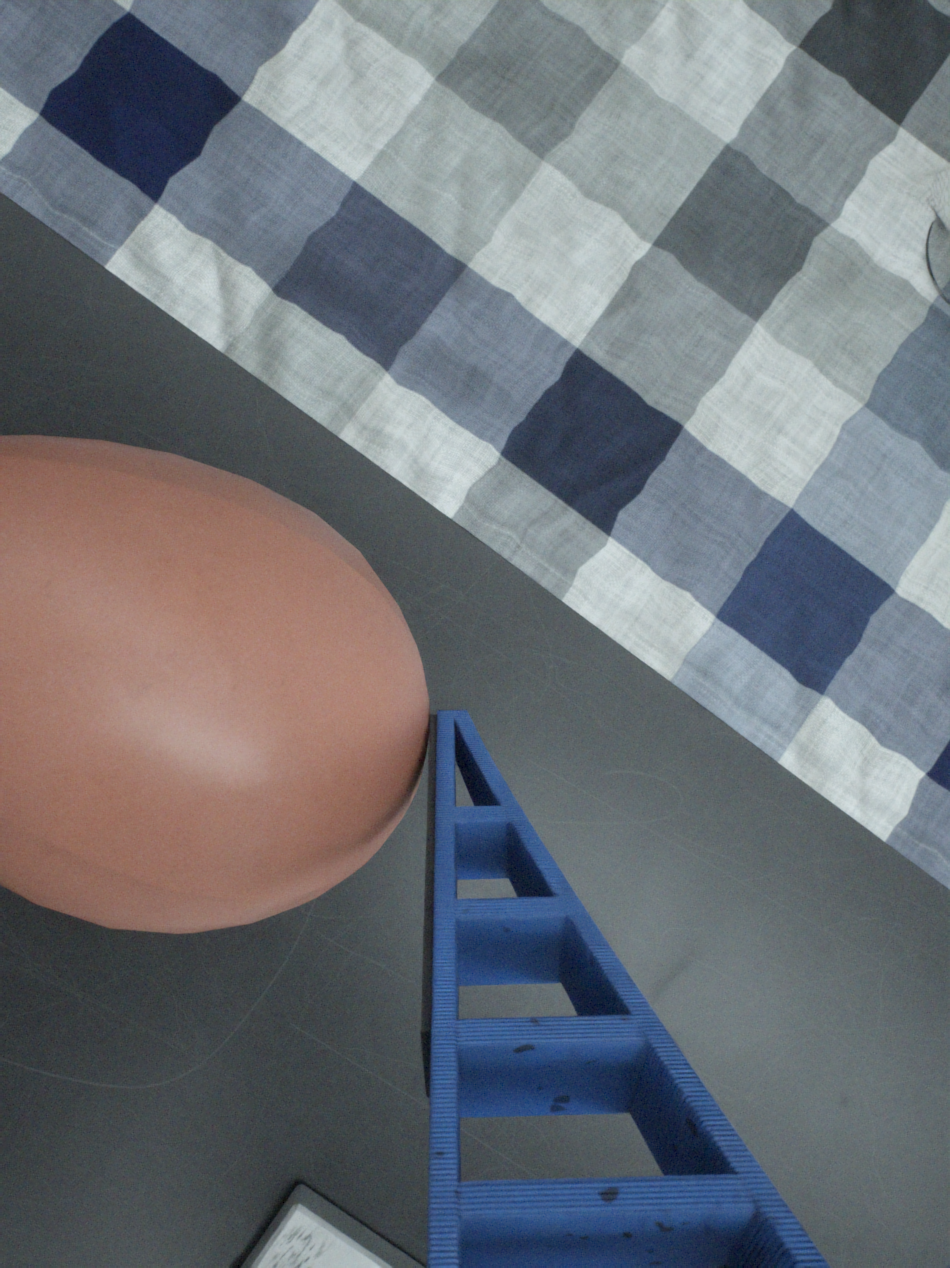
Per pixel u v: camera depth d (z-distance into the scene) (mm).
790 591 322
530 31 324
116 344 304
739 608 320
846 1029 316
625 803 313
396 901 303
